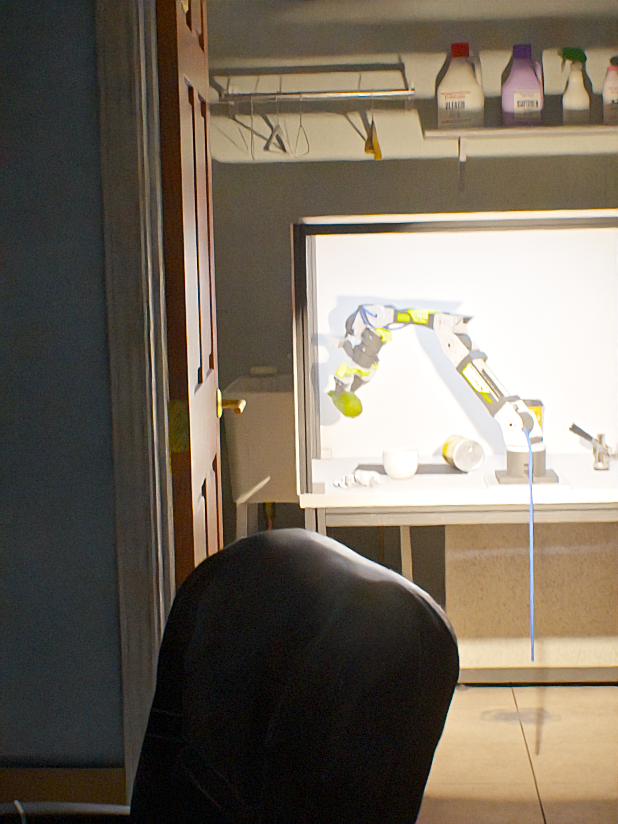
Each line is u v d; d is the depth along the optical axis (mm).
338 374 4139
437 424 4395
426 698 1234
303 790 1218
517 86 4981
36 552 2660
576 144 5204
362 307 4145
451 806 3728
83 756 2695
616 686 4666
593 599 4579
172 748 1558
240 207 5287
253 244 5298
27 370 2627
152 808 1555
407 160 5240
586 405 4373
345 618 1268
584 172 5213
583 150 5205
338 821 1213
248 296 5318
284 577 1411
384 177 5250
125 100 2556
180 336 2738
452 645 1260
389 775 1225
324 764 1215
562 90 5188
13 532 2659
